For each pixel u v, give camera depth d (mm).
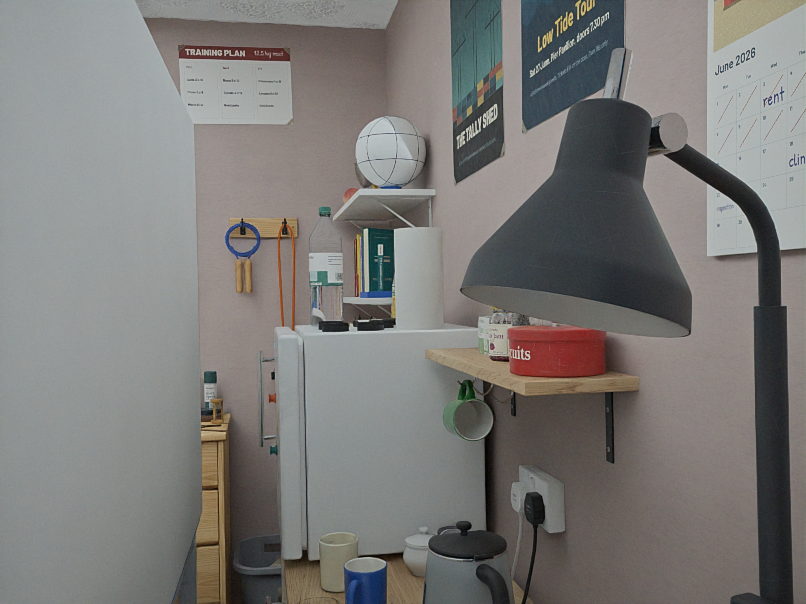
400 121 2229
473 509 1682
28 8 641
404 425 1651
